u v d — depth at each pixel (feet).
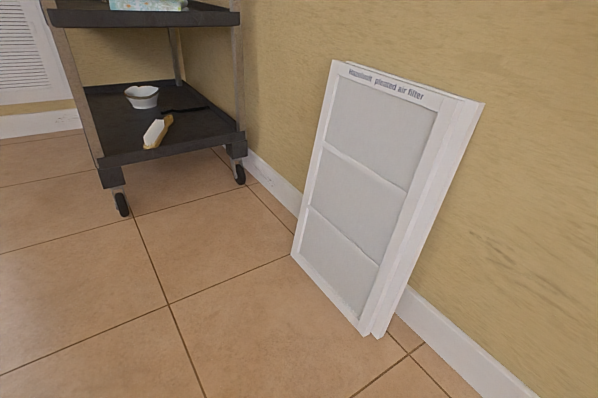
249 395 1.933
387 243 2.014
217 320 2.341
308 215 2.658
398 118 1.835
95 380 1.957
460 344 2.027
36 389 1.903
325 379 2.036
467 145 1.689
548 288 1.550
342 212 2.324
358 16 2.056
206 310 2.406
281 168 3.477
